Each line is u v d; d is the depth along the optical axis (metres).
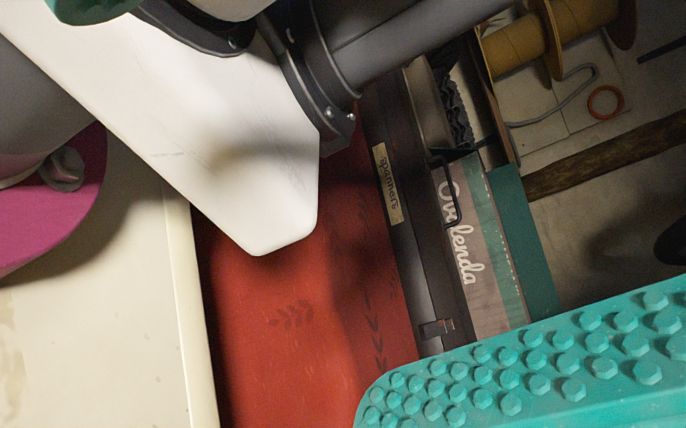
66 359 0.242
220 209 0.161
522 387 0.057
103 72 0.118
